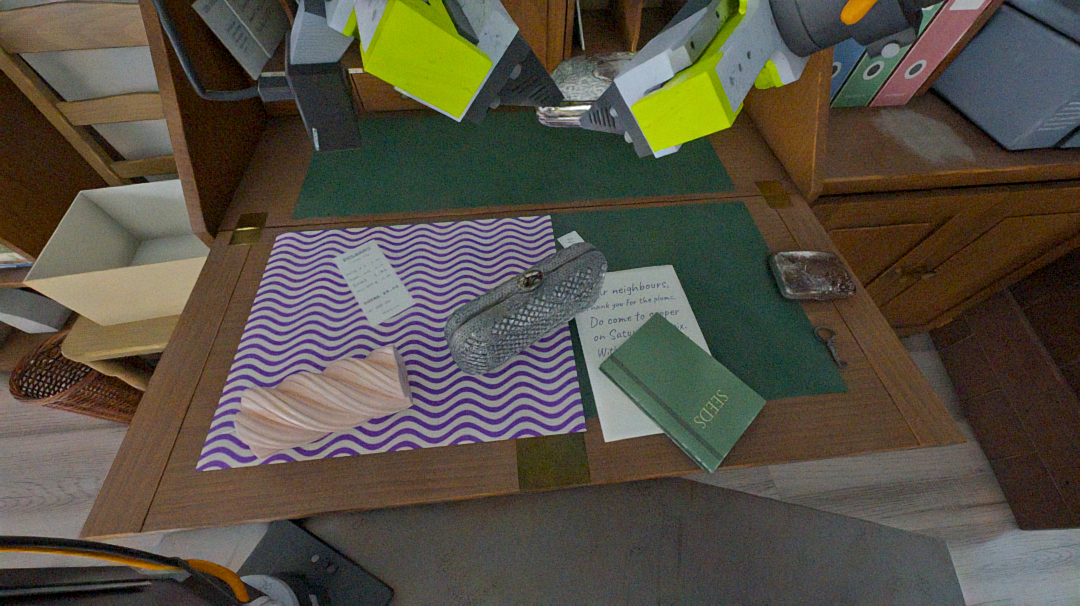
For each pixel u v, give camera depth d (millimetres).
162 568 260
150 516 378
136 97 821
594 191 636
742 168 671
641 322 501
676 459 412
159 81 521
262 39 686
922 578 397
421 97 127
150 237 966
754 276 544
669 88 144
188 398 442
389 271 540
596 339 487
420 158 677
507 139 709
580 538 413
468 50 120
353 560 400
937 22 657
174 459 407
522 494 435
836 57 695
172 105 528
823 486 1096
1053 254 944
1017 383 1060
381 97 727
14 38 725
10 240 806
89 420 1175
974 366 1195
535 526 418
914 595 389
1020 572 992
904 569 401
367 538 411
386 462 407
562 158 681
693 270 549
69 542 206
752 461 412
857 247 841
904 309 1122
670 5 793
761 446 420
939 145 712
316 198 620
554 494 435
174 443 417
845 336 495
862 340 492
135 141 986
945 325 1300
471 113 158
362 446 414
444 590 387
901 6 144
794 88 638
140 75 865
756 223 601
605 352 477
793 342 489
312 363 465
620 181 650
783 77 180
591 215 606
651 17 804
